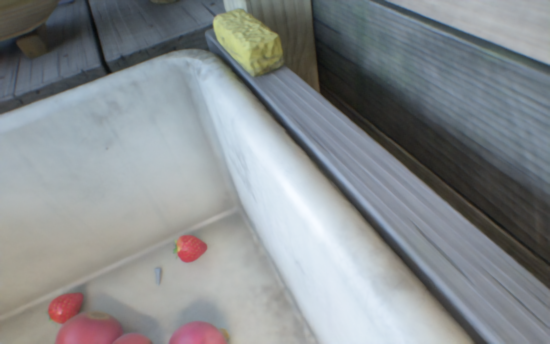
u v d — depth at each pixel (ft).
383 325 0.481
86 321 1.175
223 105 0.926
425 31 0.816
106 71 1.247
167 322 1.321
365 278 0.515
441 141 0.932
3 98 1.163
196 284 1.410
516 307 0.454
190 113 1.257
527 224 0.790
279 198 0.722
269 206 0.881
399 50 0.927
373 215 0.600
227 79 0.974
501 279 0.482
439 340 0.438
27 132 1.069
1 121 1.046
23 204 1.203
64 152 1.153
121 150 1.233
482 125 0.784
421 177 1.089
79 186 1.249
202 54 1.110
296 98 0.864
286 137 0.772
